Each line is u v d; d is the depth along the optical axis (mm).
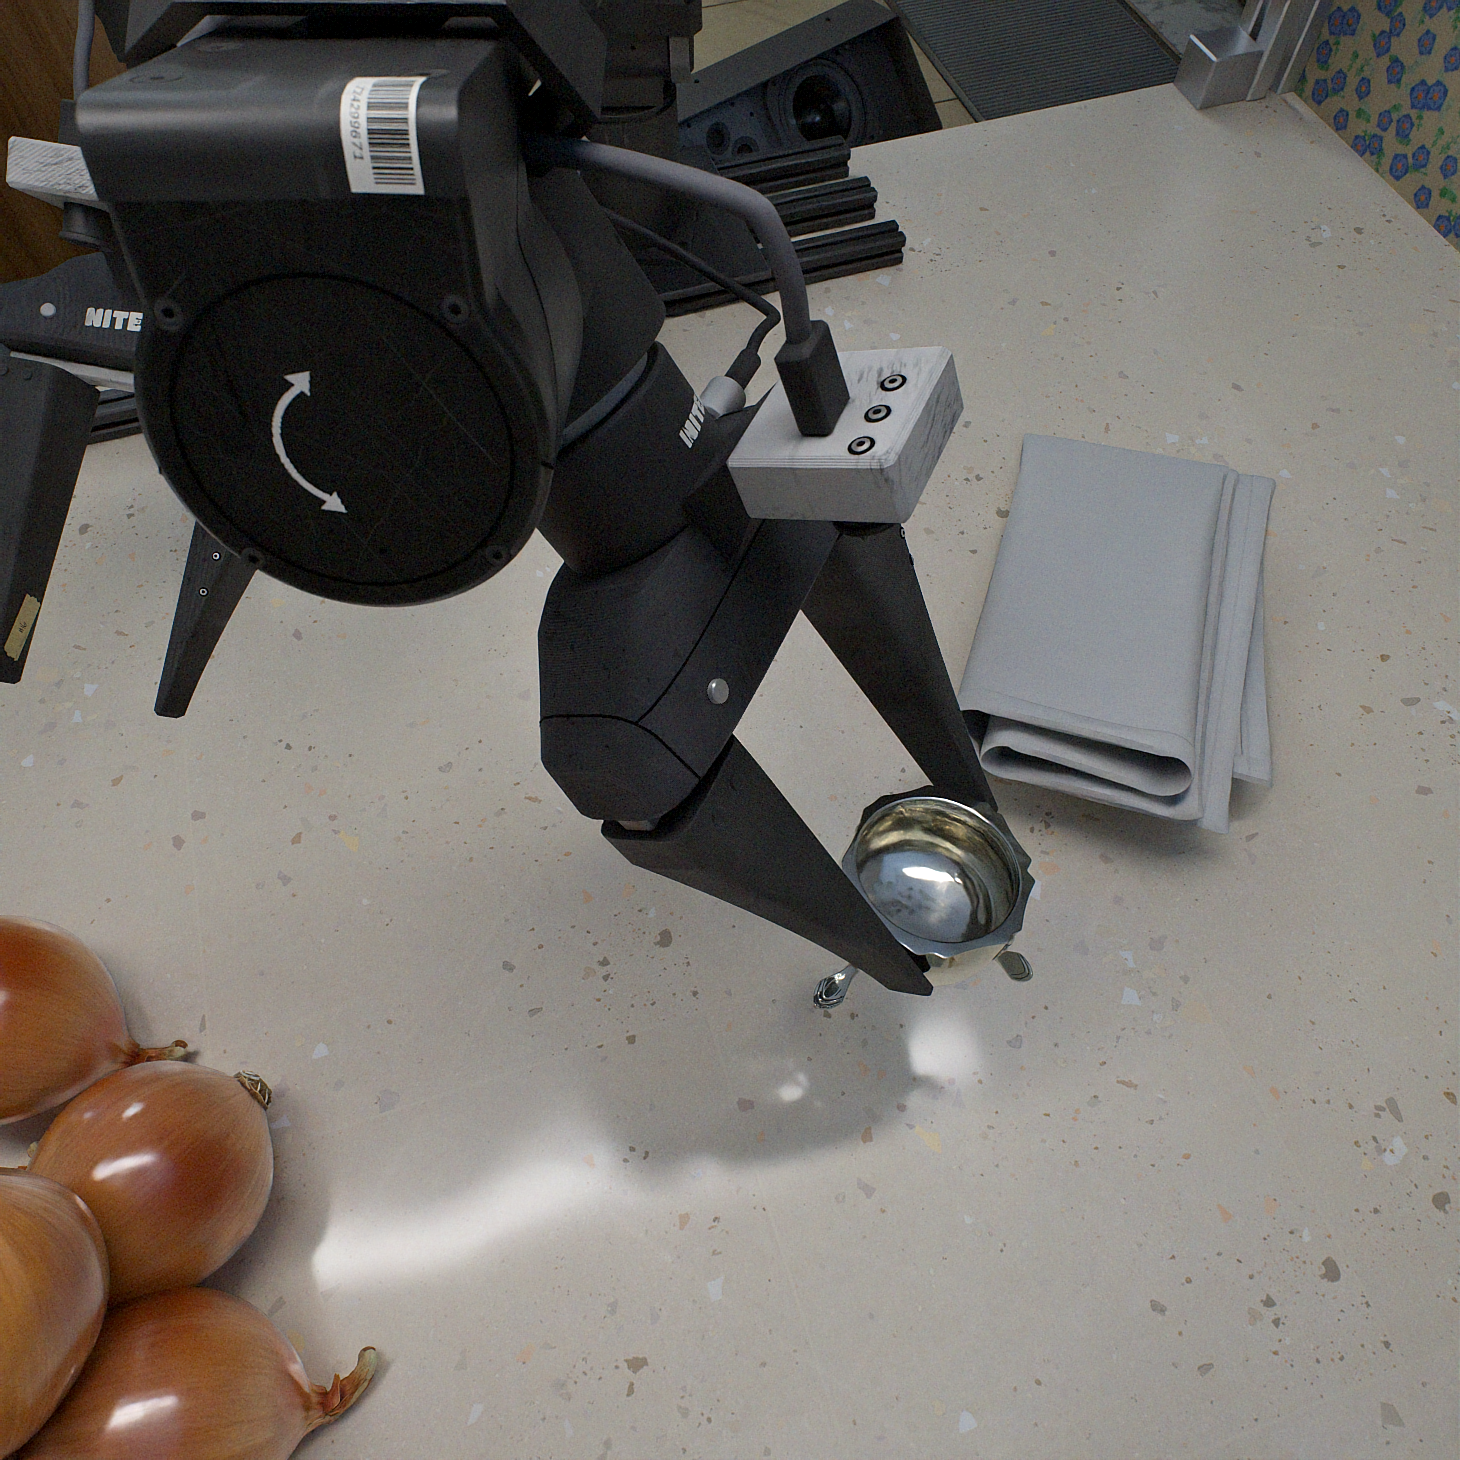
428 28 207
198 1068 399
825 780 514
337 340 146
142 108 130
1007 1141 432
